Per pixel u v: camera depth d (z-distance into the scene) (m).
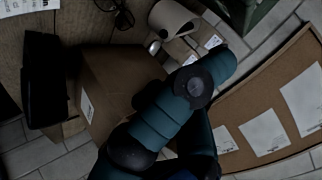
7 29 0.092
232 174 0.563
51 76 0.143
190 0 0.321
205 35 0.359
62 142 0.655
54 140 0.535
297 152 0.281
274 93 0.345
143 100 0.085
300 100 0.263
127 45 0.334
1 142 0.389
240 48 0.406
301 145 0.267
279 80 0.319
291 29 0.231
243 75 0.432
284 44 0.267
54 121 0.153
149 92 0.082
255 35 0.345
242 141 0.494
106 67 0.237
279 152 0.353
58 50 0.200
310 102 0.230
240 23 0.104
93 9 0.182
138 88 0.250
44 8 0.117
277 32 0.277
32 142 0.532
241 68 0.429
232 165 0.561
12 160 0.387
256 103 0.412
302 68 0.236
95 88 0.222
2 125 0.442
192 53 0.415
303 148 0.258
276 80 0.329
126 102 0.212
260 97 0.394
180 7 0.242
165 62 0.695
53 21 0.146
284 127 0.330
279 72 0.312
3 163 0.338
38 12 0.115
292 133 0.302
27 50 0.126
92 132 0.352
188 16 0.231
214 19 0.435
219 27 0.434
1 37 0.090
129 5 0.225
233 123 0.512
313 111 0.222
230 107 0.505
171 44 0.442
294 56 0.250
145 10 0.266
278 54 0.293
